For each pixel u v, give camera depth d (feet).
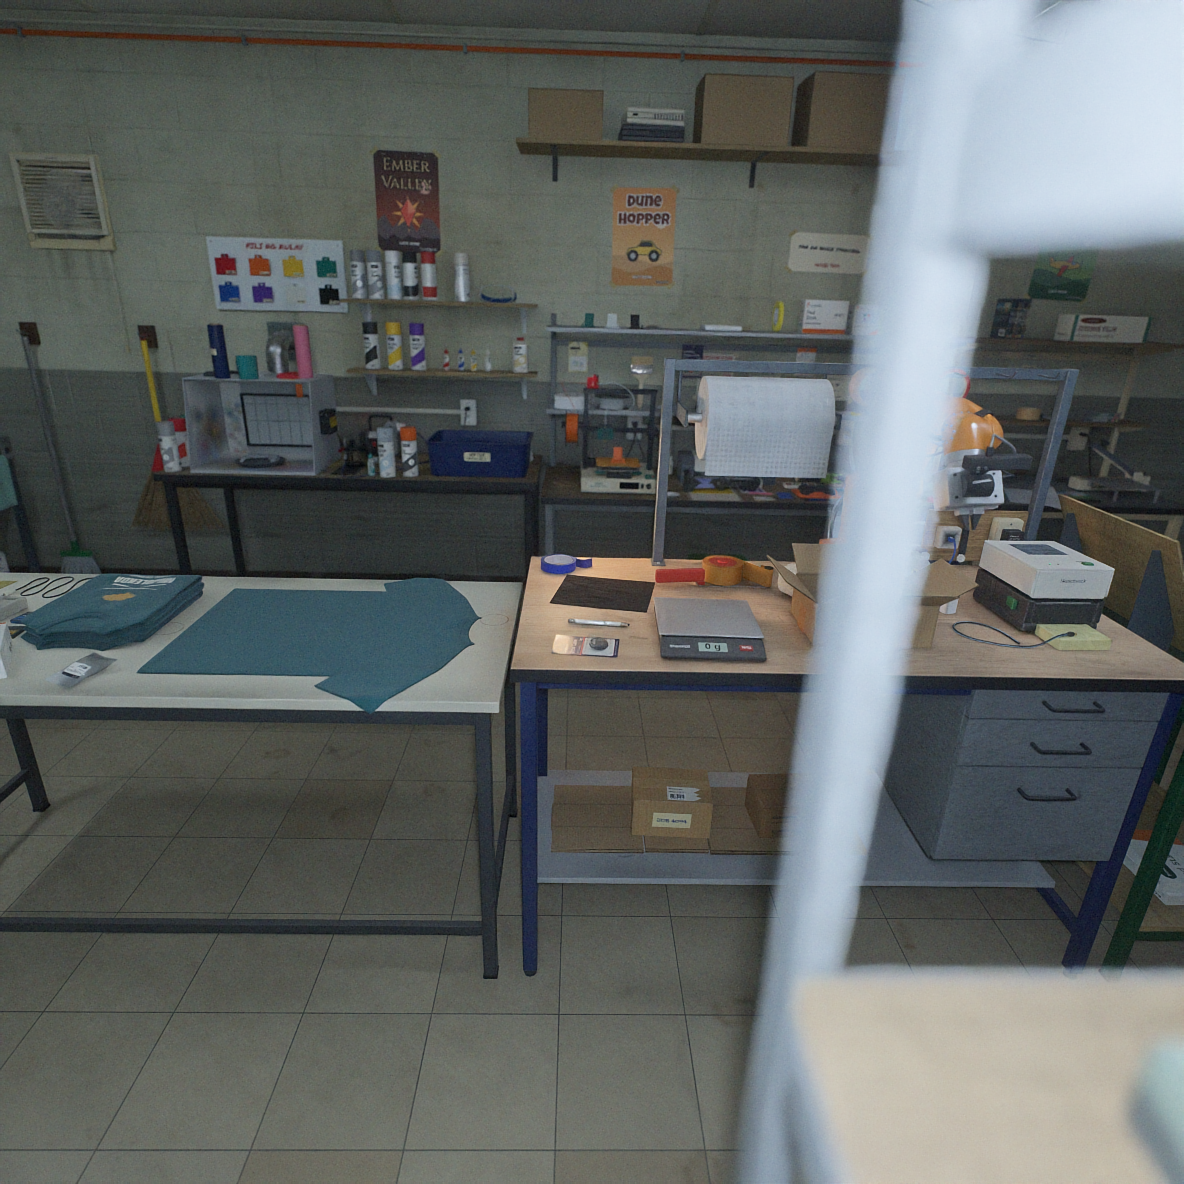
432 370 11.212
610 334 11.410
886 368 0.819
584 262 11.028
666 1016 5.739
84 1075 5.189
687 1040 5.557
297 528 12.471
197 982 5.908
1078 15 0.529
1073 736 5.251
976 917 6.758
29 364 11.227
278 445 11.204
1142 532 5.803
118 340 11.326
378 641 5.769
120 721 9.417
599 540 12.637
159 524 12.194
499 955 6.228
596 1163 4.749
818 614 5.220
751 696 10.451
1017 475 12.189
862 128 9.737
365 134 10.375
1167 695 5.139
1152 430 12.090
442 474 10.396
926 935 6.549
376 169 10.531
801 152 9.803
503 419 11.858
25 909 6.550
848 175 10.660
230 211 10.703
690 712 9.999
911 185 0.765
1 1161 4.668
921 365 0.881
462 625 6.104
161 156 10.435
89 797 8.005
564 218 10.807
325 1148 4.789
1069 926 6.156
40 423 11.765
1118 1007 1.189
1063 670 5.071
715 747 9.228
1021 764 5.332
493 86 10.195
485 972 5.987
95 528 12.414
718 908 6.776
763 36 9.951
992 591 5.988
